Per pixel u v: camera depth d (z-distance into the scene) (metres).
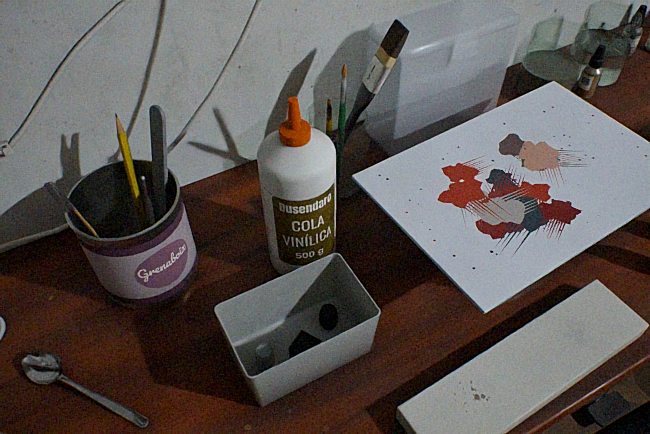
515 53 0.838
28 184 0.586
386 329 0.553
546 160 0.584
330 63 0.677
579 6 0.839
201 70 0.598
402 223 0.529
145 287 0.542
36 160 0.572
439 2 0.699
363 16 0.655
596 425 1.291
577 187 0.558
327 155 0.493
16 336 0.552
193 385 0.517
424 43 0.732
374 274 0.597
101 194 0.563
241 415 0.498
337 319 0.542
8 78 0.506
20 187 0.584
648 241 0.622
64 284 0.592
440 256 0.503
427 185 0.562
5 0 0.464
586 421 1.298
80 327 0.558
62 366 0.516
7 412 0.501
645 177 0.566
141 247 0.503
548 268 0.493
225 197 0.673
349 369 0.526
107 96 0.565
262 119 0.683
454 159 0.587
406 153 0.593
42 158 0.574
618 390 1.346
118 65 0.549
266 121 0.688
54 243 0.629
